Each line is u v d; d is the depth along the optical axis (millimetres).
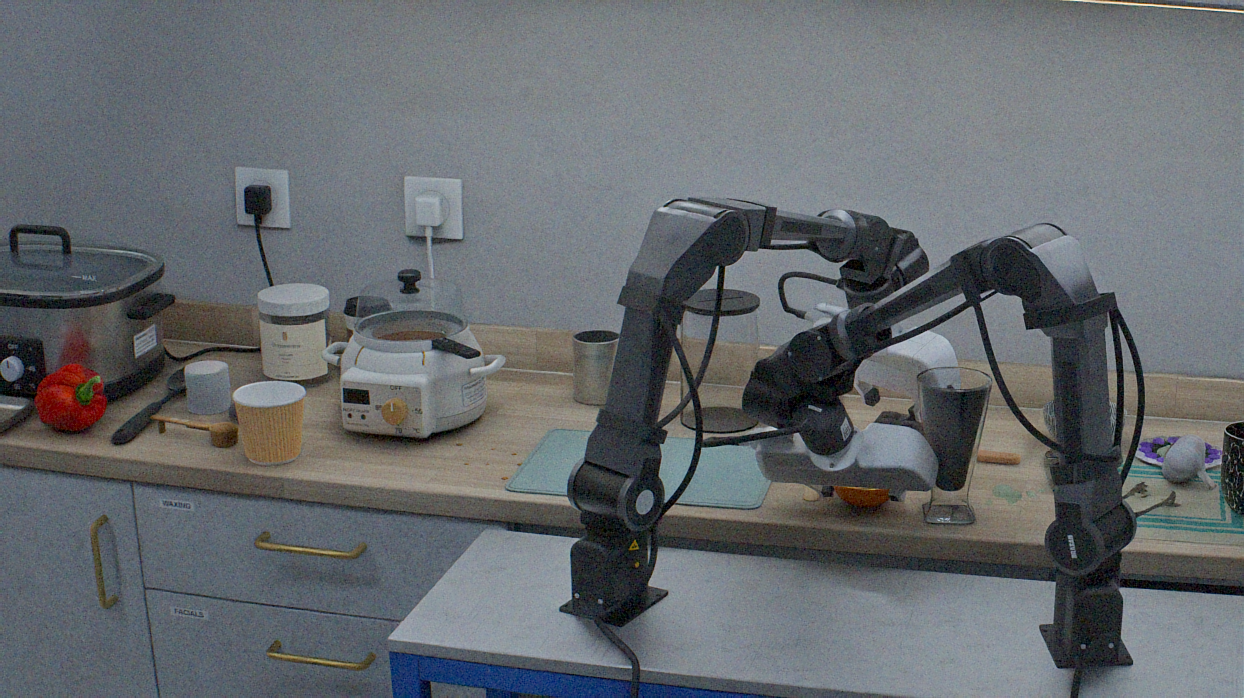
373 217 2535
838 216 2164
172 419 2222
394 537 2159
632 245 2533
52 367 2257
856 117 2475
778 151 2491
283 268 2560
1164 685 1874
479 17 2455
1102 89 2454
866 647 1912
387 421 2228
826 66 2458
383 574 2173
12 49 2485
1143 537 2154
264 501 2154
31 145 2524
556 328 2569
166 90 2495
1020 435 2456
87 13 2468
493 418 2380
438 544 2159
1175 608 2051
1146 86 2451
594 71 2470
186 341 2574
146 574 2190
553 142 2498
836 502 2196
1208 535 2171
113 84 2495
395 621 2193
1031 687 1852
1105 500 1901
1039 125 2470
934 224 2511
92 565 2191
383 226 2538
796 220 2076
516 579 1999
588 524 1937
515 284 2554
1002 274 1855
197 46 2477
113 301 2276
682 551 2107
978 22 2436
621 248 2535
